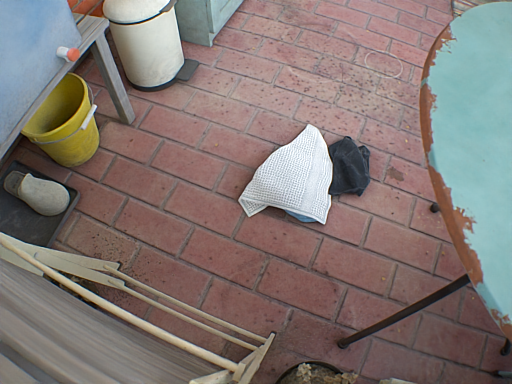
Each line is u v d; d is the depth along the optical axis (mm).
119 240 1071
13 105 732
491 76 402
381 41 1422
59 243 1066
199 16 1282
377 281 1011
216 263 1040
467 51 420
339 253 1049
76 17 924
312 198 1075
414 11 1521
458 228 319
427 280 1007
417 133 1225
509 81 400
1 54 646
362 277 1017
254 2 1527
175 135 1226
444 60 410
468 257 309
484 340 921
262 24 1460
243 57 1376
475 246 310
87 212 1109
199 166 1175
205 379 276
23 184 1059
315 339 946
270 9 1505
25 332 238
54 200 1065
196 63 1306
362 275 1020
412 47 1411
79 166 1180
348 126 1236
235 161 1181
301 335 952
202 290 1008
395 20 1489
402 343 931
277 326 964
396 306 978
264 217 1099
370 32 1445
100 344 302
